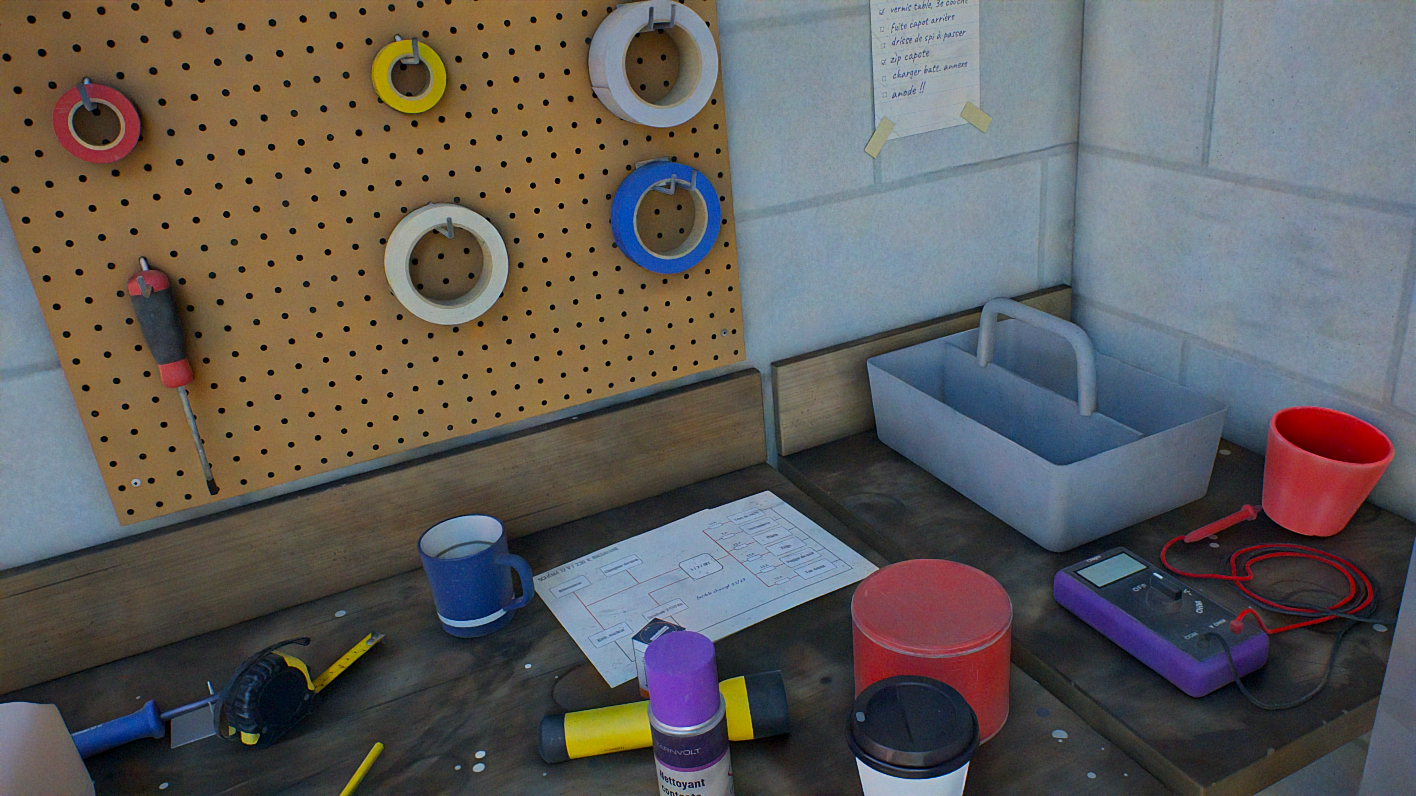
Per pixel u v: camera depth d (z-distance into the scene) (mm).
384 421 1055
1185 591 911
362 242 987
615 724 829
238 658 1012
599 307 1113
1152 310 1297
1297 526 1025
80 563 979
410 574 1123
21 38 821
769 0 1101
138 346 934
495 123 1002
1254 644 845
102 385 932
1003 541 1076
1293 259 1100
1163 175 1228
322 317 995
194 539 1017
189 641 1045
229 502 1038
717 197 1088
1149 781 768
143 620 1022
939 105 1234
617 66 975
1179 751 792
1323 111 1027
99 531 994
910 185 1255
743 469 1270
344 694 948
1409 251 984
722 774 715
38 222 869
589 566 1099
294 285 974
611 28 969
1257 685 848
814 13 1128
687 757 696
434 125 979
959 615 813
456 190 1008
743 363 1240
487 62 980
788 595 1017
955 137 1259
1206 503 1104
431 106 943
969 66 1233
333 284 989
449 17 953
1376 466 967
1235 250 1163
